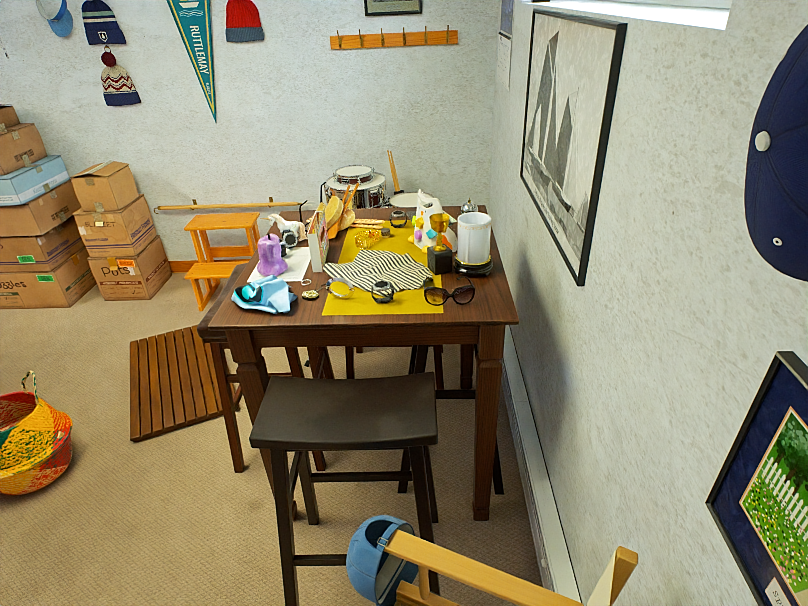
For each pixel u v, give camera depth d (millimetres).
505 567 1655
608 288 1122
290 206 3287
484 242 1456
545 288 1725
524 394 2070
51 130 3077
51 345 2858
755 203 415
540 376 1831
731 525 659
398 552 1049
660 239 868
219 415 2308
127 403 2415
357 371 2544
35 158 2997
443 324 1315
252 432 1210
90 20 2732
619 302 1060
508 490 1906
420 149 3069
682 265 794
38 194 2926
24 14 2753
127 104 2958
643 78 922
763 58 595
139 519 1869
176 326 2969
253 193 3248
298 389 1351
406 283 1483
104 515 1891
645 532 953
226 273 2977
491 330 1354
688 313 779
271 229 1882
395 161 3112
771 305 590
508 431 2158
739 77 641
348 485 1957
